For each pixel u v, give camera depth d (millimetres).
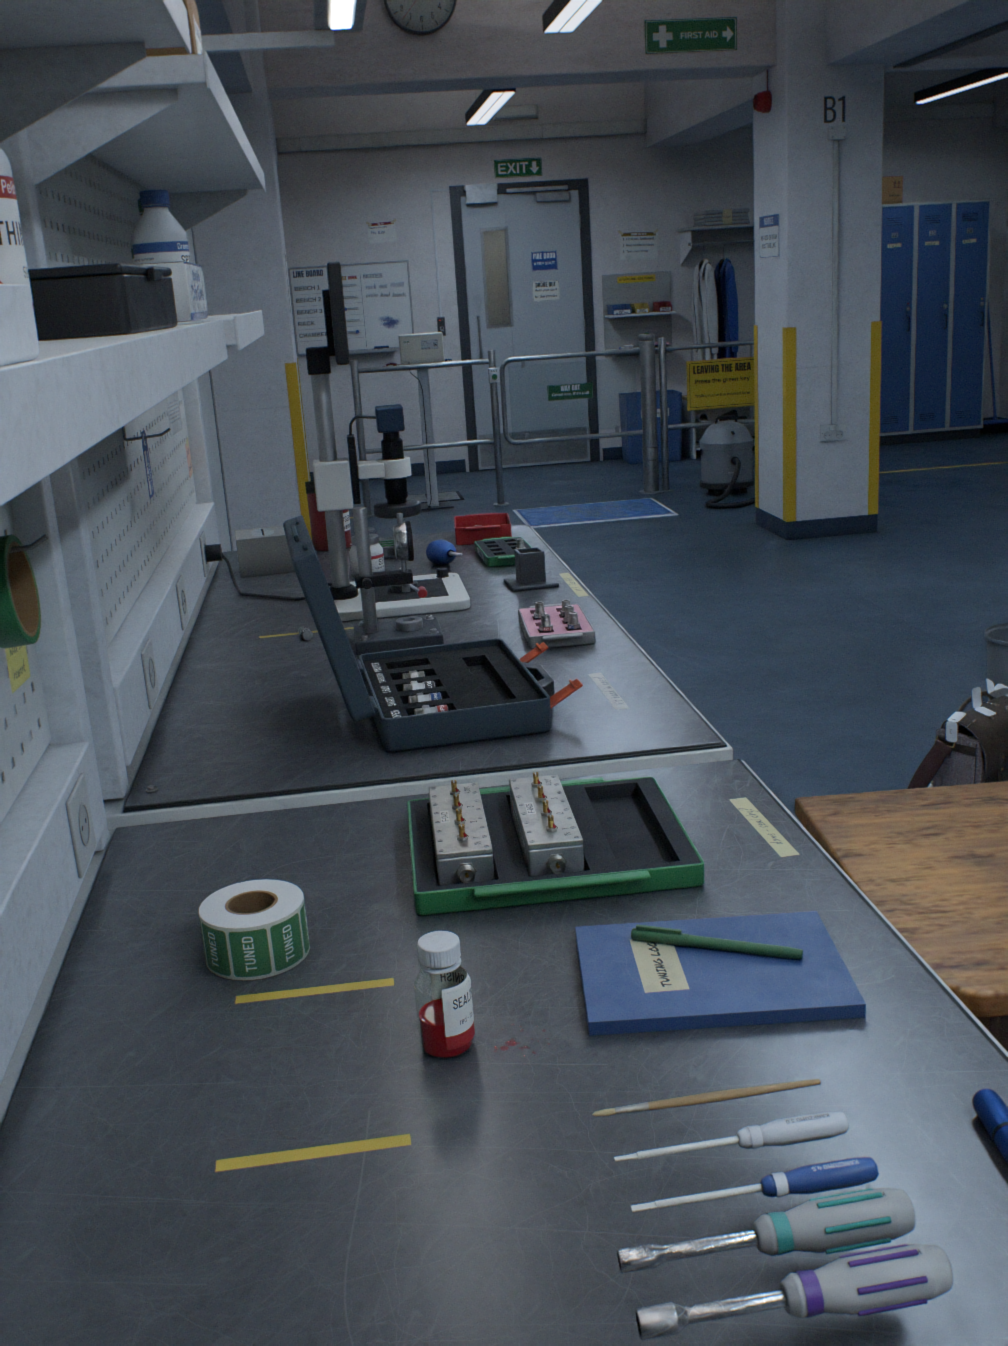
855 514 6786
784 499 6736
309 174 9285
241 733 1689
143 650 1686
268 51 5899
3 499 361
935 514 7201
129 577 1868
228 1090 924
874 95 6195
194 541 2392
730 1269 727
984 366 9912
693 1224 763
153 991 1065
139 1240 780
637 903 1161
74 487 1386
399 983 1053
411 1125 872
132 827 1406
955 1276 710
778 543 6712
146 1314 721
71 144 1357
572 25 5436
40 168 1360
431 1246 760
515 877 1176
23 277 802
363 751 1593
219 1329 707
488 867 1187
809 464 6675
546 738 1596
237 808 1476
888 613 5251
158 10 993
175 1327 711
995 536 6545
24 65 1098
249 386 6182
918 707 4131
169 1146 866
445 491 9148
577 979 1042
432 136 9277
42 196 1518
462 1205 792
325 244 9435
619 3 6045
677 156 9598
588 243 9677
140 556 1986
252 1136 871
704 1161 817
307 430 9795
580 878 1164
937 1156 807
